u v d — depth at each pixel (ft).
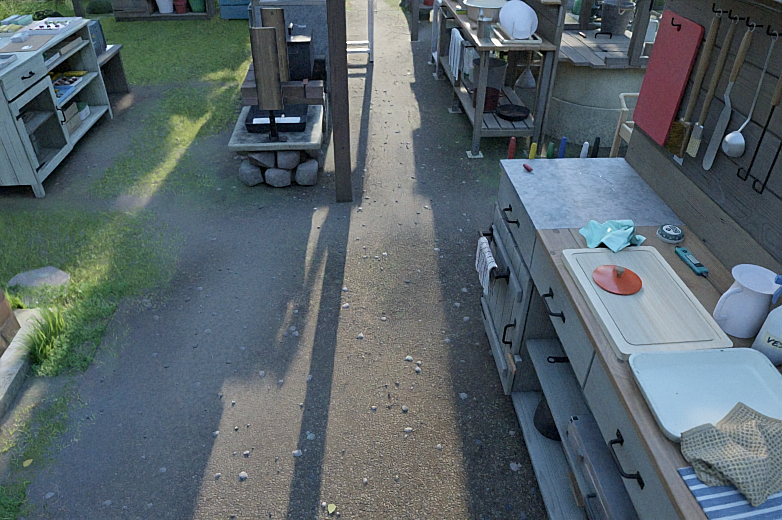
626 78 13.107
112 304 8.989
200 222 11.044
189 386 7.612
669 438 3.573
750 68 4.700
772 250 4.534
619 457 3.991
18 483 6.359
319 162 12.717
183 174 12.712
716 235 5.258
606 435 4.198
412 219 11.195
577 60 12.927
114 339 8.332
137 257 10.049
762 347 4.098
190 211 11.382
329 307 8.983
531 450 6.363
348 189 11.556
